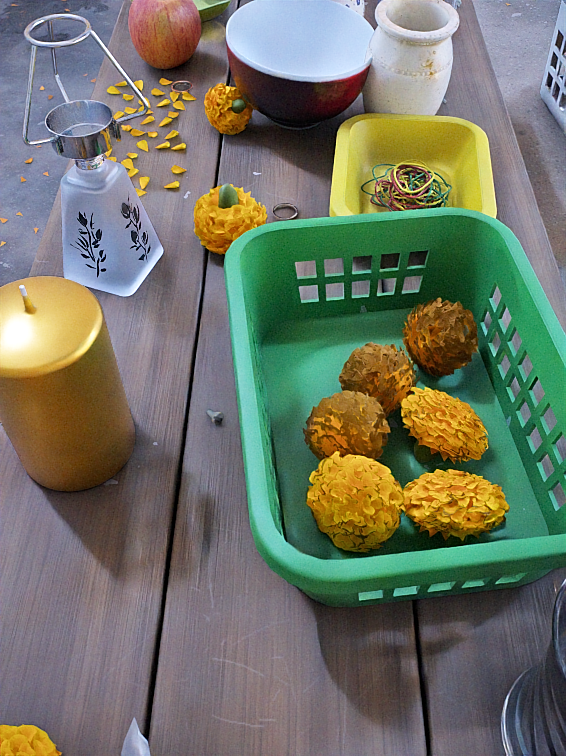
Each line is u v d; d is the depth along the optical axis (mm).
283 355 487
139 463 439
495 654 367
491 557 318
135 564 398
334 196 544
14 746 308
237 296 422
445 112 680
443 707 351
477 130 598
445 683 358
